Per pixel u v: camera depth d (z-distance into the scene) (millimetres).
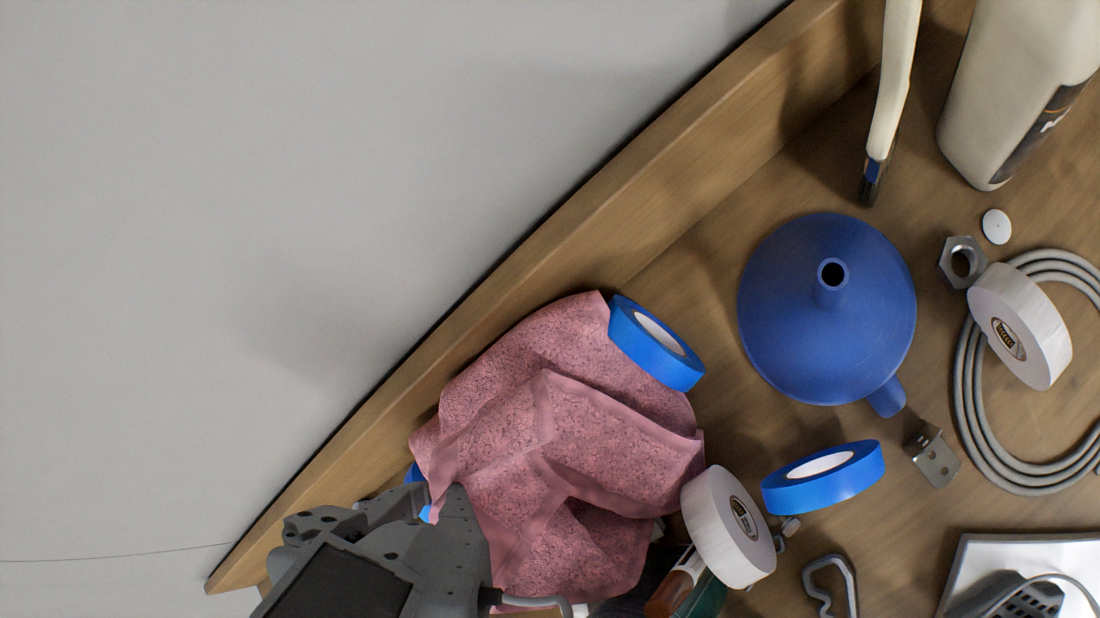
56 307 117
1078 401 161
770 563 223
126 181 110
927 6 211
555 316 269
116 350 156
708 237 305
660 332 298
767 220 285
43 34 56
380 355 295
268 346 224
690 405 295
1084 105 158
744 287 279
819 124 270
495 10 144
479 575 130
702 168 251
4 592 210
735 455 280
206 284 167
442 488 195
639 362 250
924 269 230
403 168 184
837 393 240
